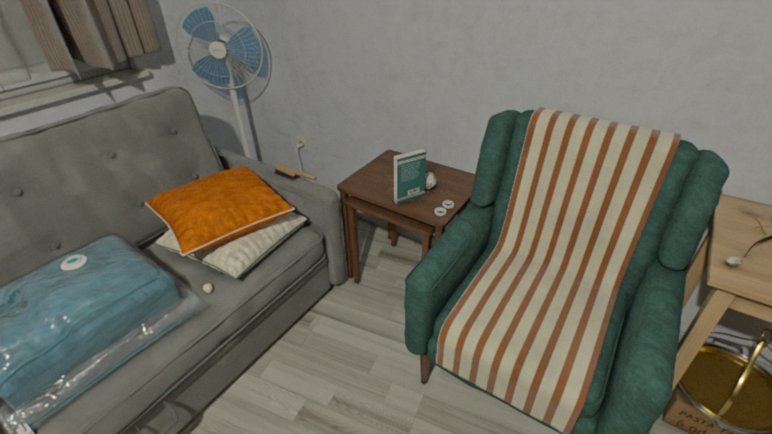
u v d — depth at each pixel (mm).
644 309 1250
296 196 1842
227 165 2006
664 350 1116
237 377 1722
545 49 1544
